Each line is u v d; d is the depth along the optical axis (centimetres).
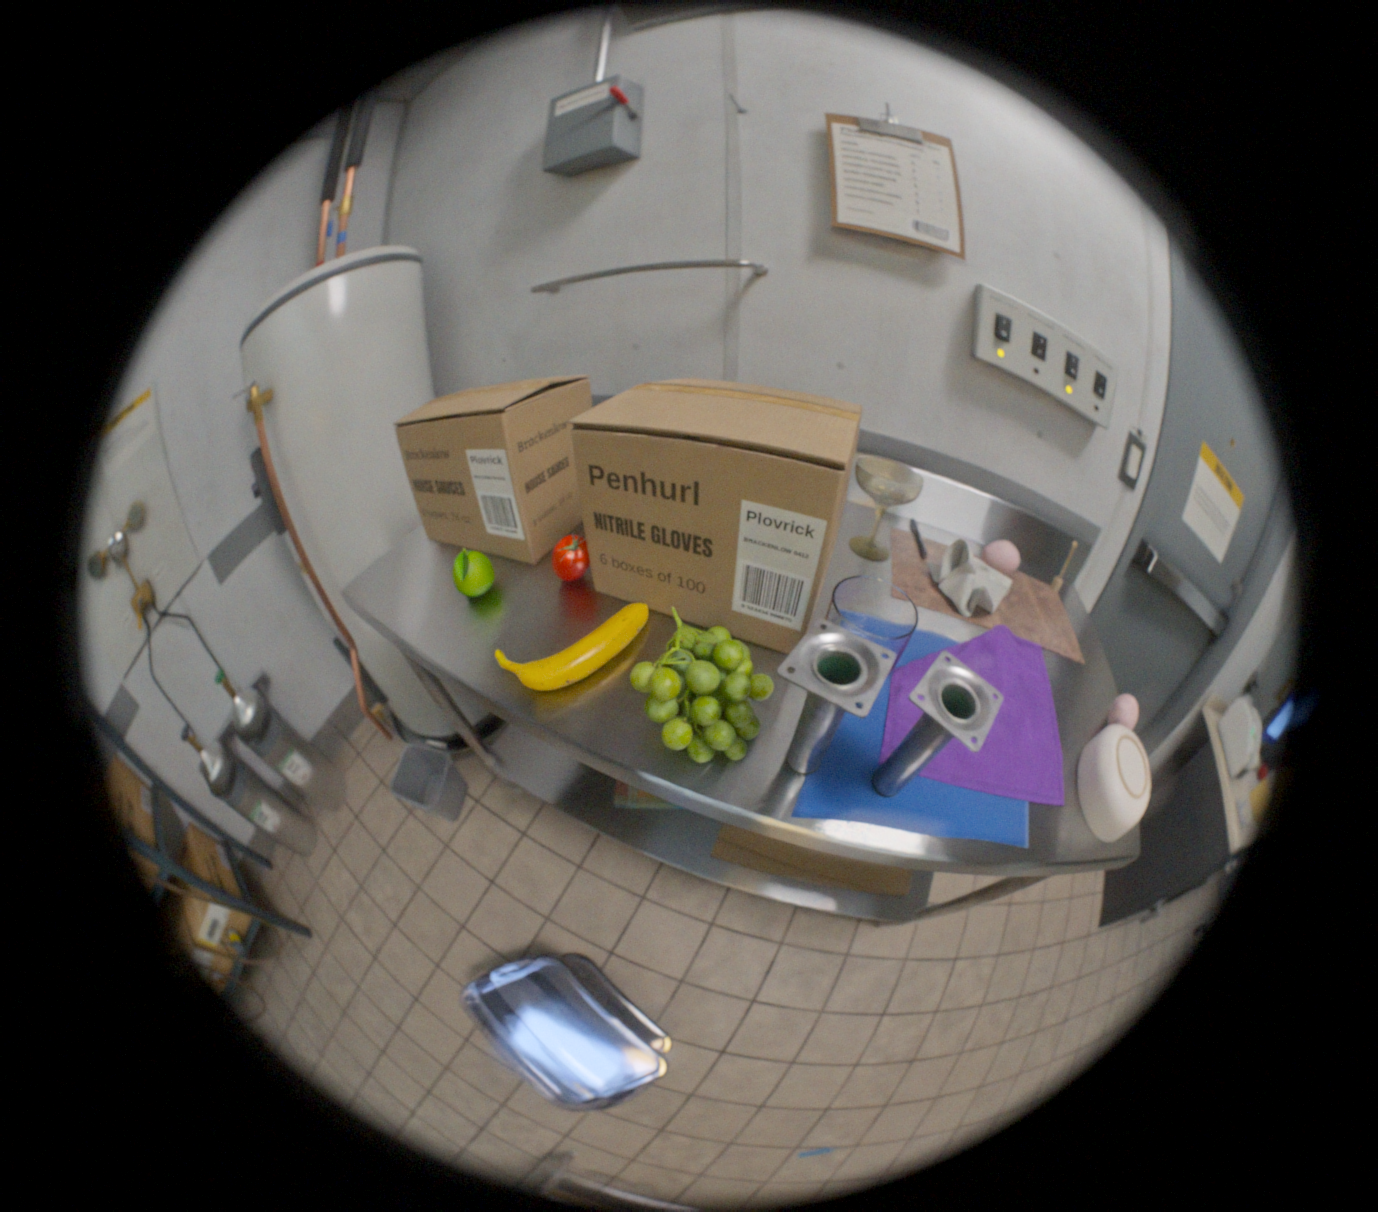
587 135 25.3
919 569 52.4
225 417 33.5
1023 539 54.6
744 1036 51.5
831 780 29.7
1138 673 57.7
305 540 56.7
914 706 34.7
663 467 33.0
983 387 45.5
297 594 85.8
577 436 34.6
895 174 22.2
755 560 35.0
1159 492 32.8
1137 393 22.3
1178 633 40.7
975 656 38.5
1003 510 53.9
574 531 59.1
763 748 32.6
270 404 33.2
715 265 45.0
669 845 80.1
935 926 69.5
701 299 56.7
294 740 73.8
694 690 28.6
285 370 31.2
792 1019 54.7
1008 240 22.0
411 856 85.0
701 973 69.3
